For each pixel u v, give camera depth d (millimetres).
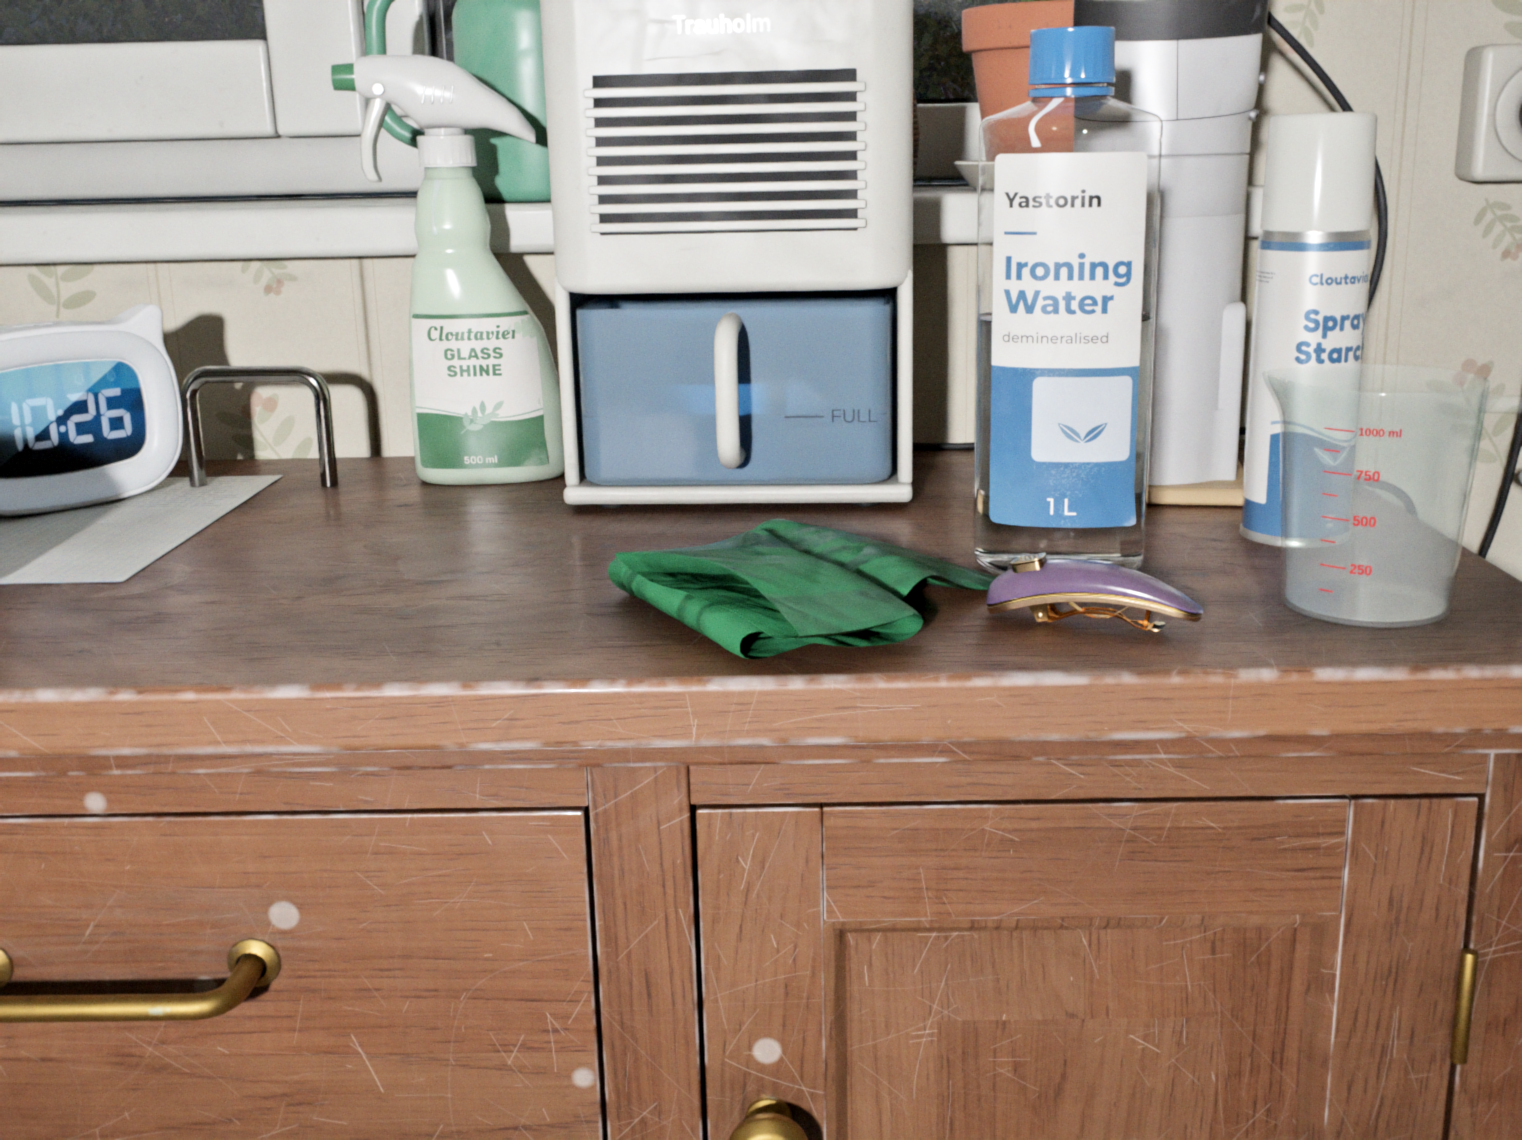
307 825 614
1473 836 609
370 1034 638
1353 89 961
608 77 778
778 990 630
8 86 1067
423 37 1077
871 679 578
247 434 1028
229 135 1075
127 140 1097
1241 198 813
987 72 957
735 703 580
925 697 578
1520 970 622
